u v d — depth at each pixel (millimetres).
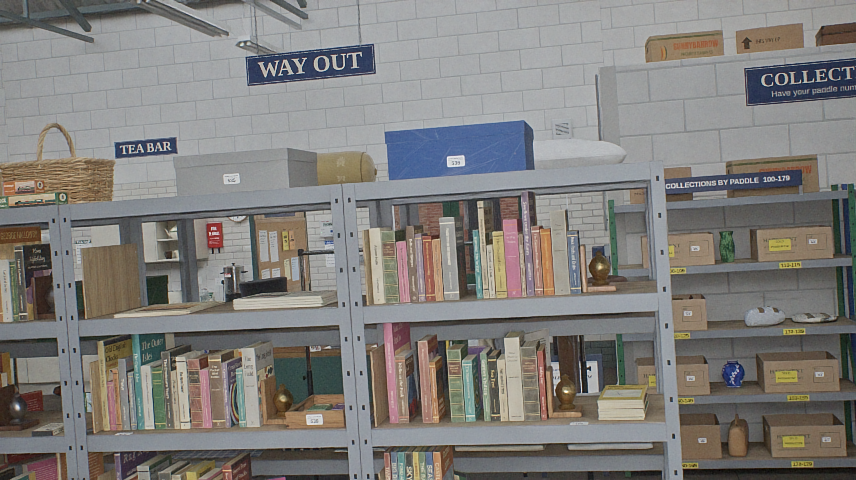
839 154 6471
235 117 11229
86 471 2967
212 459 3401
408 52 10806
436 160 2735
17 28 11734
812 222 6519
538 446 3210
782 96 6524
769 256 6174
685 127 6659
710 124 6625
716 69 6606
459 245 2857
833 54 6458
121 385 3012
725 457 6282
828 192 6027
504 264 2773
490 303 2710
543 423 2721
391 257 2830
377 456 3286
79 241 11665
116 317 2967
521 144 2691
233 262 11294
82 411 2963
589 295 2669
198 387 2971
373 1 10864
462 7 10671
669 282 2610
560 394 2800
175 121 11378
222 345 3345
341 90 10971
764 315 6221
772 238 6166
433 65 10755
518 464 3158
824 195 6032
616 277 3314
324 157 3496
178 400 2982
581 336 4964
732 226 6619
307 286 10483
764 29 6864
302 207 3272
